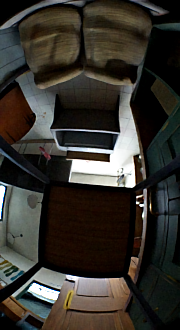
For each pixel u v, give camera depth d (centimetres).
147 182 31.6
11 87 37.0
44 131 125.9
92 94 74.5
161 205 32.7
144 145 54.6
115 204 46.3
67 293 37.3
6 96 34.6
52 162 185.5
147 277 22.2
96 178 273.3
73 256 36.2
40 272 136.3
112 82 34.5
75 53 26.4
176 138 26.1
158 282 14.7
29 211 234.0
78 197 47.7
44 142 148.0
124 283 53.4
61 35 13.8
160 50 21.2
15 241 191.7
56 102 76.4
